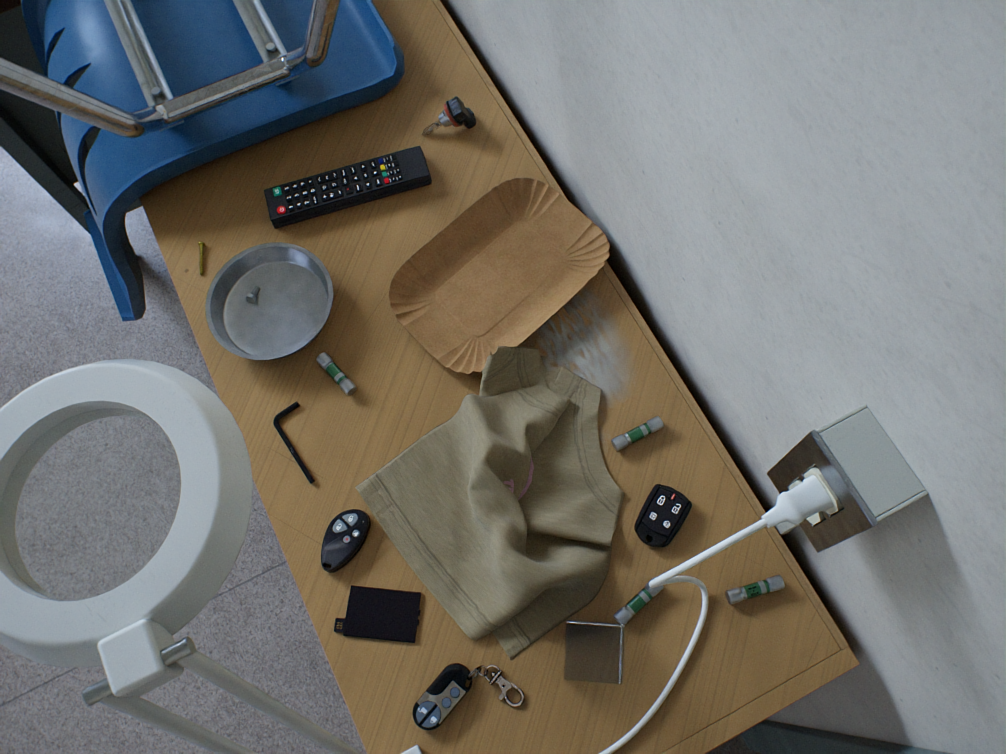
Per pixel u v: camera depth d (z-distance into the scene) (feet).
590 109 2.508
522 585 2.402
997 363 1.340
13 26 4.168
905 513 1.855
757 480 2.656
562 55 2.513
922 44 1.174
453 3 3.368
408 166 2.993
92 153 3.117
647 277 2.737
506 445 2.554
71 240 6.117
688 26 1.752
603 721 2.383
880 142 1.358
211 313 2.803
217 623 5.107
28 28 3.529
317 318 2.857
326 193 2.965
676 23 1.793
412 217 2.992
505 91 3.266
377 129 3.132
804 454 1.859
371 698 2.438
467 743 2.382
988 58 1.079
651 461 2.639
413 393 2.760
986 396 1.405
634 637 2.458
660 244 2.492
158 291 5.929
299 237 2.988
